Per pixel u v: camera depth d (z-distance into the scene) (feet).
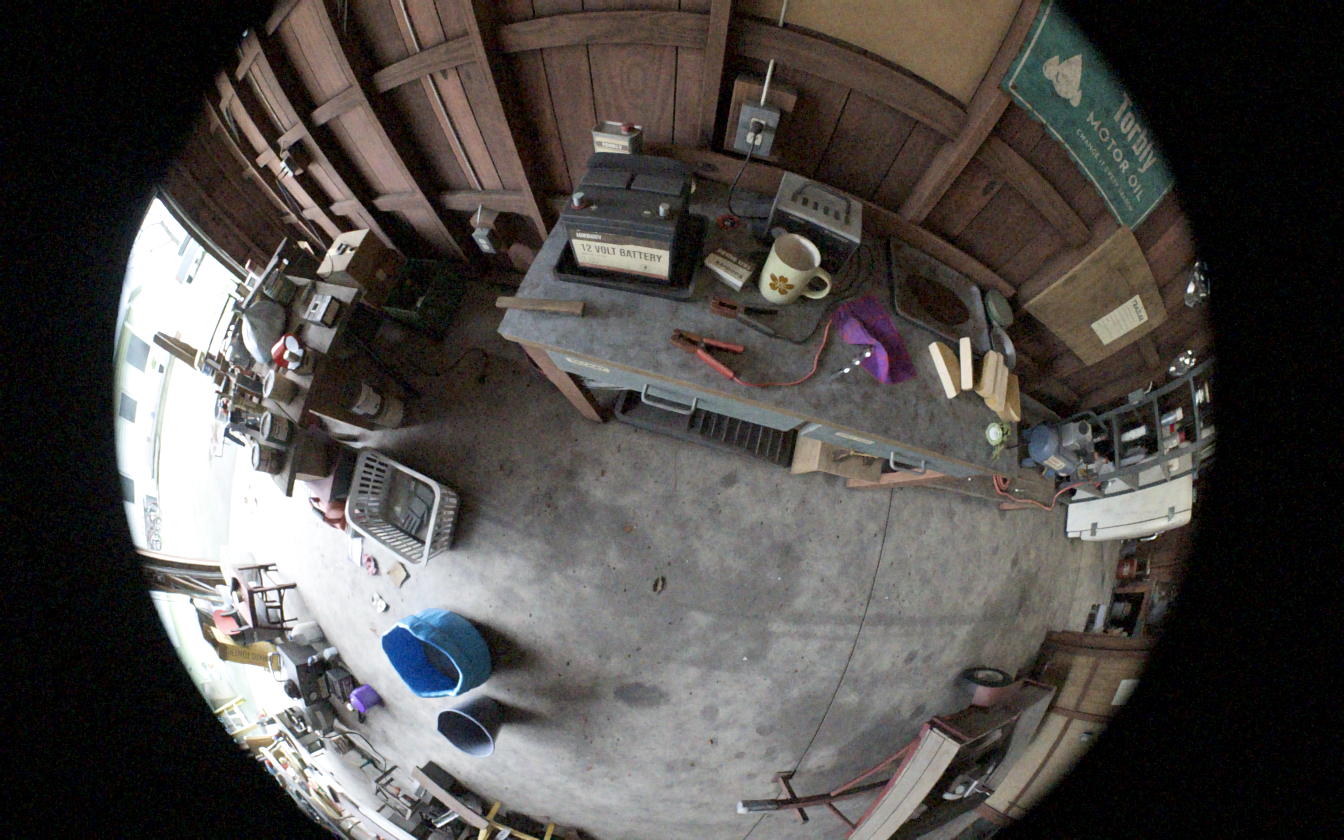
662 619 4.075
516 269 5.517
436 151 2.938
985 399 1.999
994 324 2.224
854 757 3.005
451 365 5.136
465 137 2.739
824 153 2.260
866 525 4.501
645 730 3.435
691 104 2.167
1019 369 3.291
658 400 4.464
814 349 2.108
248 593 1.927
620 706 3.580
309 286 2.895
